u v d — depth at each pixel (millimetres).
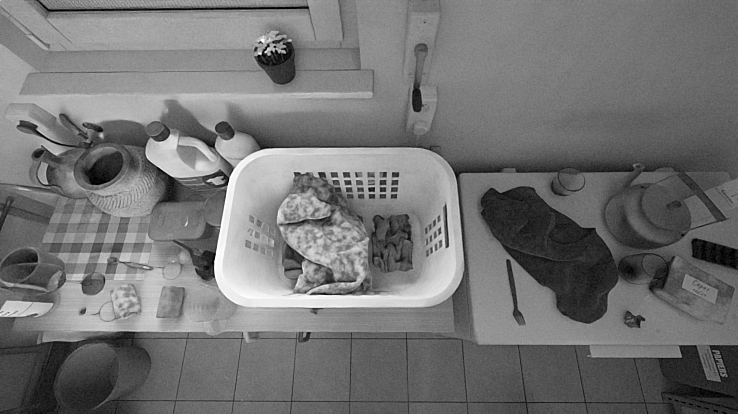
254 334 1745
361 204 1021
